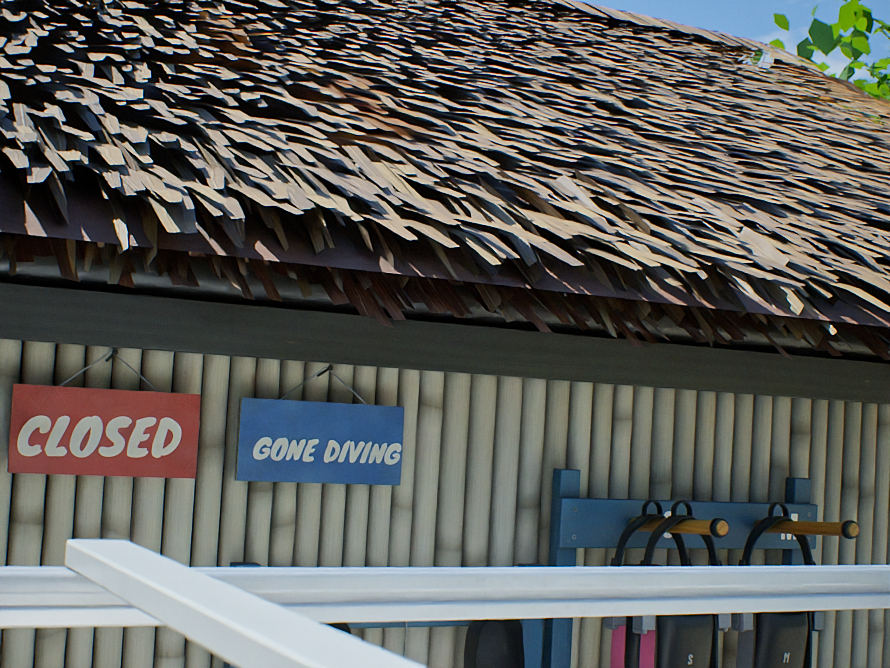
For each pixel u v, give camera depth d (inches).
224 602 22.20
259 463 76.55
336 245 65.37
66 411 71.85
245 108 87.96
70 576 29.35
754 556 94.13
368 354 81.18
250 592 31.34
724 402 93.36
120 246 57.85
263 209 63.66
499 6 178.24
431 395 83.29
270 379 78.63
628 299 71.19
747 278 77.44
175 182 60.28
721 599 37.78
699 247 75.05
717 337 74.92
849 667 97.83
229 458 77.64
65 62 87.45
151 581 24.28
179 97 86.20
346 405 79.05
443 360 83.40
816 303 78.24
